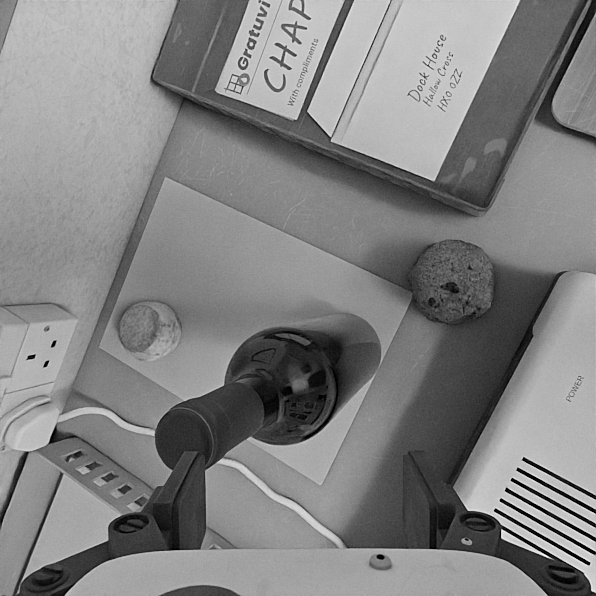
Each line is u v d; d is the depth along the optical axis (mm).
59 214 468
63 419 515
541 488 358
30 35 368
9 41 356
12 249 438
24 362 456
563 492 353
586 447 348
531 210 435
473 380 452
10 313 444
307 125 496
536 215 434
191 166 543
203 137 538
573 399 351
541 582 116
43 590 113
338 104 480
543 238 433
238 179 525
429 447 465
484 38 438
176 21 476
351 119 477
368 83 472
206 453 197
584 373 348
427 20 454
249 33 512
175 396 552
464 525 134
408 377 471
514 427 363
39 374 481
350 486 490
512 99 436
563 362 352
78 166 462
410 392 470
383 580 95
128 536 126
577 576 117
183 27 487
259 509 521
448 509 138
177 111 551
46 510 606
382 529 480
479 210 389
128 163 519
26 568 603
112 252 560
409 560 104
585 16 421
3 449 480
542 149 432
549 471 356
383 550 108
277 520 515
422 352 466
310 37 491
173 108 543
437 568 100
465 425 455
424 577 97
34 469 554
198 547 165
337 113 481
